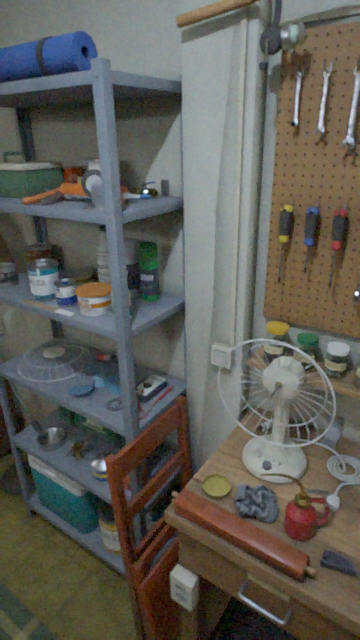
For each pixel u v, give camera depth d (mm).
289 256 1153
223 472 1156
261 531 932
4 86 1090
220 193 1148
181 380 1610
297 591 861
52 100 1285
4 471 2358
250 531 932
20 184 1327
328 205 1045
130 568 1365
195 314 1354
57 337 1969
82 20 1293
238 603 1462
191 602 1111
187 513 1002
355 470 1153
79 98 1242
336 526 990
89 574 1789
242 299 1229
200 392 1468
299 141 1031
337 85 942
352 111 913
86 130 1440
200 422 1523
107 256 1440
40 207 1180
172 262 1428
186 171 1185
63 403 1494
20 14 1427
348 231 1040
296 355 1165
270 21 987
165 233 1401
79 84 947
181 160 1260
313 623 884
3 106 1466
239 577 977
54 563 1839
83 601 1685
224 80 1032
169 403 1472
